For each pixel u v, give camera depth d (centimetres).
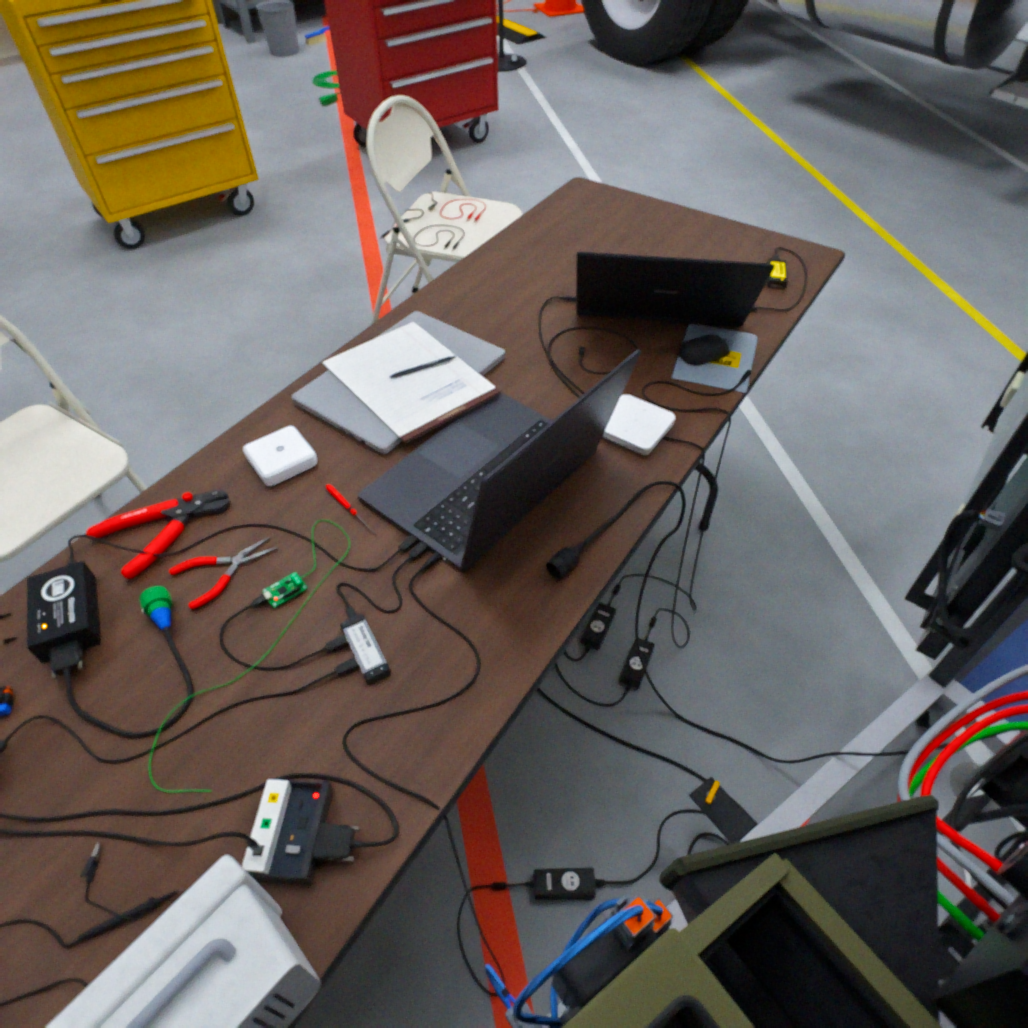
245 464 129.2
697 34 463.9
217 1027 63.2
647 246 177.7
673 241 179.2
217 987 64.9
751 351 149.4
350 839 84.6
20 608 109.3
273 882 84.0
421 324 153.4
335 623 107.1
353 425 132.7
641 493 122.3
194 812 89.3
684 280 139.3
